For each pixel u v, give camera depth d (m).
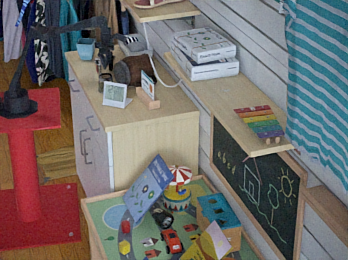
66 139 4.346
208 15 2.675
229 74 2.398
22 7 4.272
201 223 2.619
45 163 4.061
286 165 2.186
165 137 2.926
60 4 4.180
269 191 2.344
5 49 4.688
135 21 3.749
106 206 2.792
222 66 2.375
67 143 4.300
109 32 3.075
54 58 4.313
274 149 1.962
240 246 2.555
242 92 2.284
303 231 2.163
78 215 3.591
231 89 2.306
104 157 2.961
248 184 2.516
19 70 3.210
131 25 3.845
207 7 2.672
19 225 3.517
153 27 3.431
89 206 2.792
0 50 5.704
